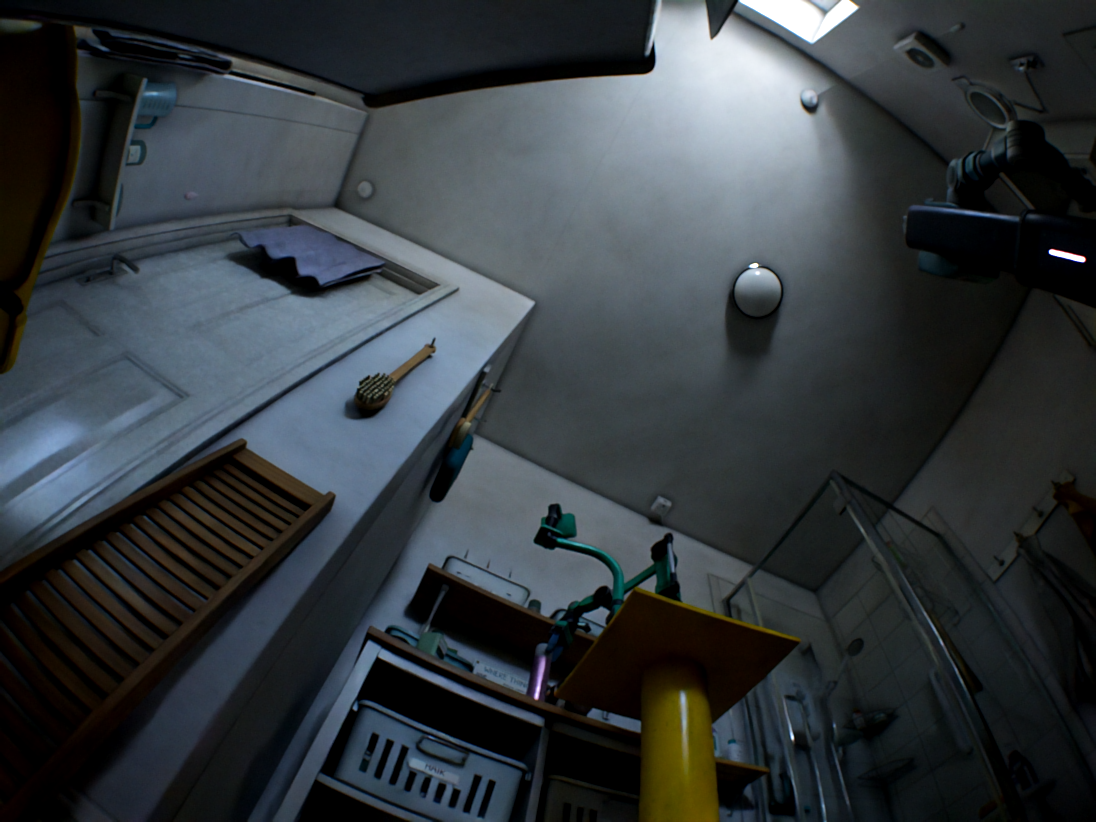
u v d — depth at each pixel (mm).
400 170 2210
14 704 230
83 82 681
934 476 2251
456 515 2057
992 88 887
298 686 791
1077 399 1423
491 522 2122
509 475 2494
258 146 1513
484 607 1510
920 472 2378
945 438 2278
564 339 2421
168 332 961
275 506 644
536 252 2282
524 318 2162
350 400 1001
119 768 265
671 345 2358
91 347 774
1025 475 1618
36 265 342
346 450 864
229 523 559
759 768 1265
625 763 1090
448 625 1551
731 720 1632
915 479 2397
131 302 969
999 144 703
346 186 2268
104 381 735
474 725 1093
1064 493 1298
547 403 2557
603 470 2657
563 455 2656
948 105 1336
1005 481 1732
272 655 528
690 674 878
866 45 1358
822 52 1634
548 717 1028
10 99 208
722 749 1491
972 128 1347
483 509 2173
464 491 2221
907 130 1774
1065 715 865
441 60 540
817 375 2300
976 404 2119
